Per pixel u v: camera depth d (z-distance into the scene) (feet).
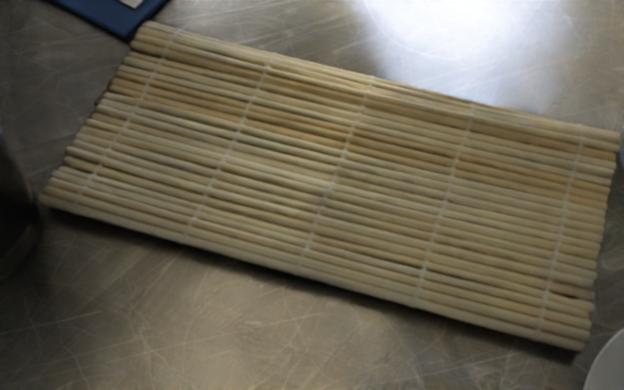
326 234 1.197
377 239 1.190
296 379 1.105
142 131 1.298
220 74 1.355
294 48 1.426
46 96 1.367
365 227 1.200
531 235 1.187
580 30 1.451
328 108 1.320
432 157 1.269
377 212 1.213
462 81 1.387
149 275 1.189
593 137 1.271
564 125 1.290
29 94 1.369
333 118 1.309
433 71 1.399
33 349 1.127
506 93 1.373
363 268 1.160
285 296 1.171
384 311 1.159
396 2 1.486
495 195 1.227
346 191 1.236
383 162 1.266
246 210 1.216
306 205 1.220
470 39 1.438
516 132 1.282
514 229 1.192
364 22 1.460
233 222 1.203
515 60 1.412
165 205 1.215
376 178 1.249
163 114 1.317
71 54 1.417
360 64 1.407
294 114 1.318
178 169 1.258
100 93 1.371
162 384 1.101
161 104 1.327
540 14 1.471
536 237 1.184
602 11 1.476
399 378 1.106
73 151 1.263
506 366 1.116
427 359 1.121
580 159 1.253
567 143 1.269
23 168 1.289
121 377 1.106
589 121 1.342
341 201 1.226
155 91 1.343
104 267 1.195
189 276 1.188
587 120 1.343
